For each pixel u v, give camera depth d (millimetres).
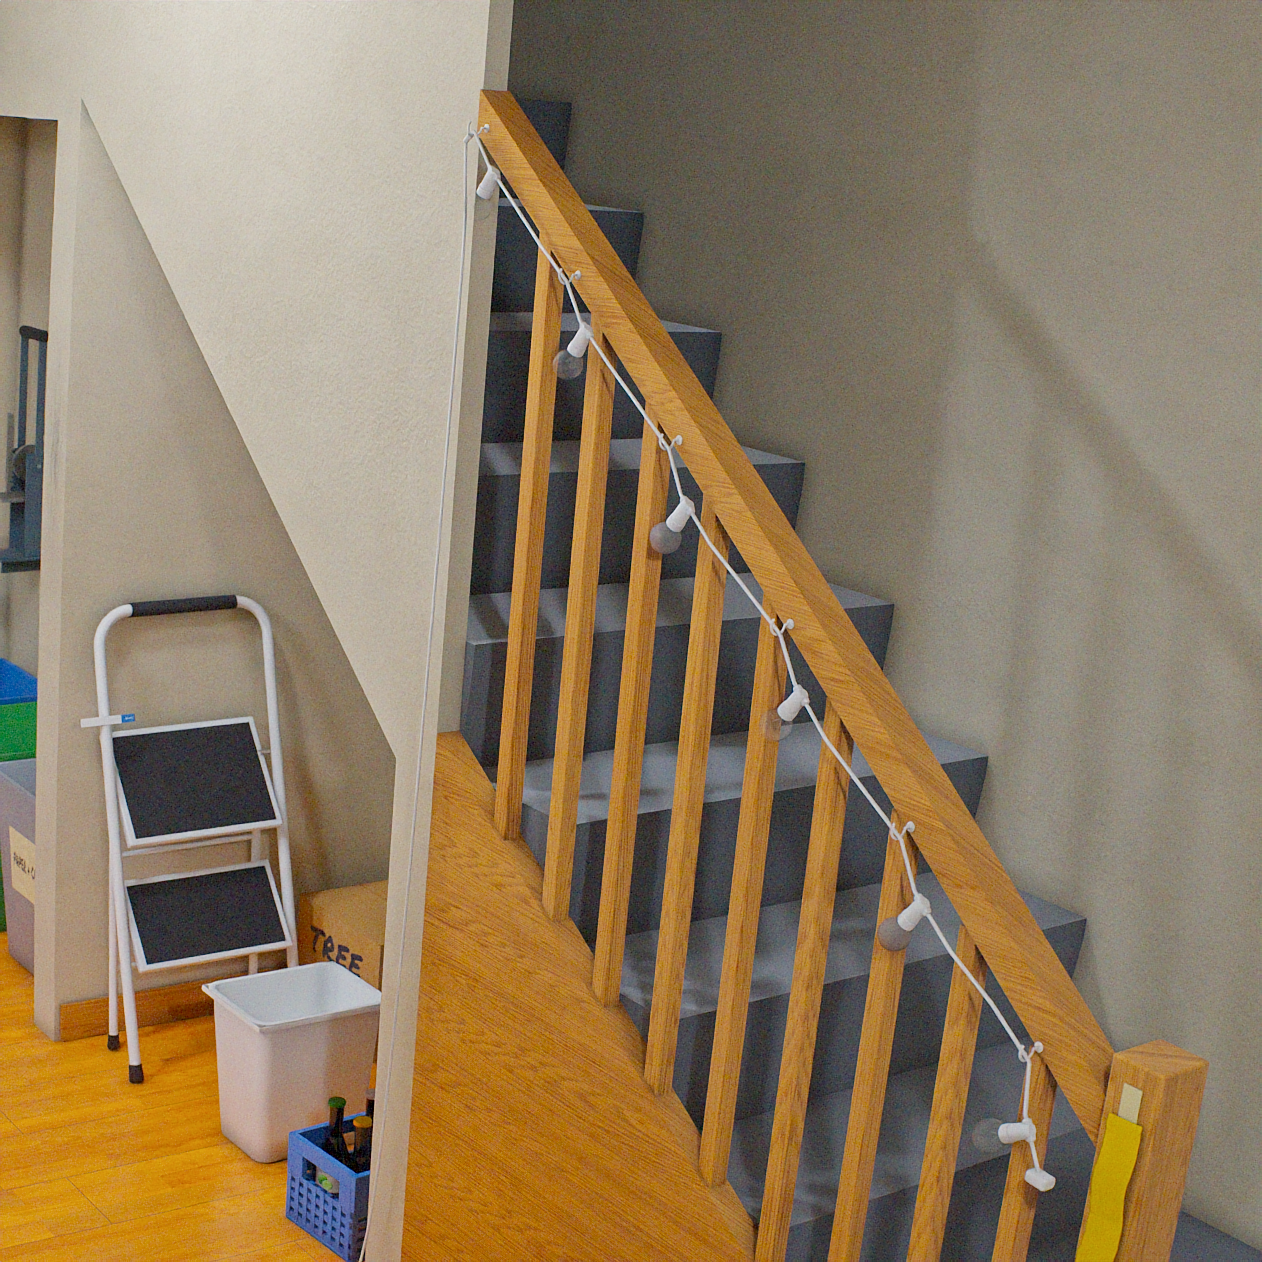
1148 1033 3317
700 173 3983
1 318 5515
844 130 3673
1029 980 2326
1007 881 2399
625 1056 2929
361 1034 4098
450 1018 3268
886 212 3614
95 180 4077
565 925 3054
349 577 3386
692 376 2755
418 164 3134
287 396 3490
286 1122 4060
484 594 3521
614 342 2804
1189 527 3174
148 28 3777
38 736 4415
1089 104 3240
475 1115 3238
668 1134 2868
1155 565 3233
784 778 3344
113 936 4429
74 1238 3735
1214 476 3128
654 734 3467
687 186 4016
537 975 3077
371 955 4497
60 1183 3922
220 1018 4089
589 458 2886
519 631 3048
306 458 3459
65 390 4168
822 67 3698
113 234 4129
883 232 3625
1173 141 3120
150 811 4356
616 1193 2972
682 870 2814
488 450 3688
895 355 3632
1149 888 3295
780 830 3311
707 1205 2814
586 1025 2994
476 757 3272
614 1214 2980
